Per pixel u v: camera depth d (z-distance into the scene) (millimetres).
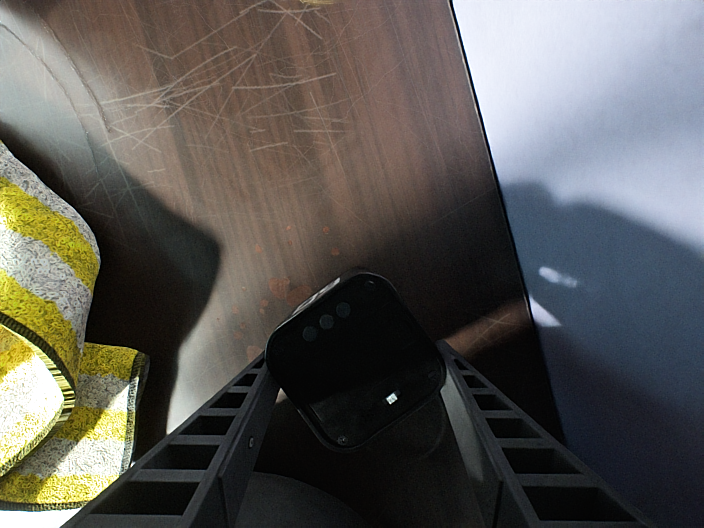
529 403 197
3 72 183
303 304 159
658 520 143
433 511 197
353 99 190
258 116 188
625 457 152
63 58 184
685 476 123
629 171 111
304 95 189
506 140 177
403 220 192
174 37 186
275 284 191
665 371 119
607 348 145
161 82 186
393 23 189
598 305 143
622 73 105
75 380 155
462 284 194
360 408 133
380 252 192
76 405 175
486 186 193
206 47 186
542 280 179
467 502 198
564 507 83
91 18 184
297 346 132
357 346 133
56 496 168
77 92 185
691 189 94
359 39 189
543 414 198
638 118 104
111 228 187
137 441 191
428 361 134
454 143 192
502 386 197
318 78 189
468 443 107
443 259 194
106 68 185
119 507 81
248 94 188
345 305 131
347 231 192
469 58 191
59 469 171
